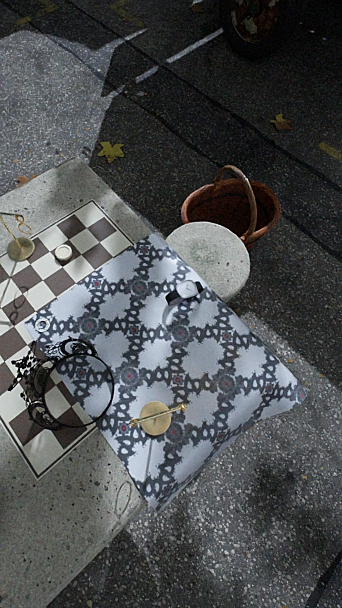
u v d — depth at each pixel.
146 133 1.907
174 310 0.675
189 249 1.088
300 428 1.287
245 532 1.139
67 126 1.899
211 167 1.824
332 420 1.305
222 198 1.589
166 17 2.397
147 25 2.344
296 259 1.605
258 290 1.526
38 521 0.520
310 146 1.928
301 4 1.871
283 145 1.921
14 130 1.865
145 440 0.574
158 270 0.710
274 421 1.293
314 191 1.788
